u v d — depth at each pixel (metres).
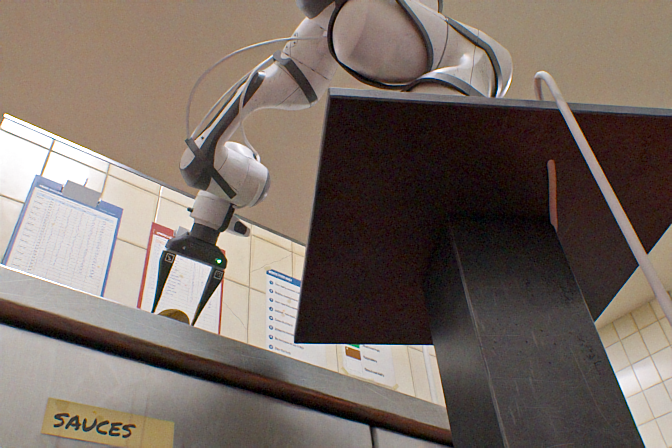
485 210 0.543
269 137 3.112
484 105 0.458
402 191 0.519
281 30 2.676
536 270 0.512
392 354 1.970
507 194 0.529
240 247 1.827
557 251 0.530
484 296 0.486
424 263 0.594
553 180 0.509
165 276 1.246
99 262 1.477
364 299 0.632
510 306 0.483
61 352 0.565
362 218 0.541
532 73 2.920
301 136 3.120
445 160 0.495
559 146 0.492
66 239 1.458
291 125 3.064
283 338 1.715
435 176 0.508
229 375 0.655
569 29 2.758
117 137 3.055
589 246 0.589
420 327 0.678
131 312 0.612
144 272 1.544
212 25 2.639
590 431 0.417
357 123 0.462
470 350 0.472
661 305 0.308
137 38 2.664
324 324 0.662
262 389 0.683
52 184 1.530
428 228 0.556
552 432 0.413
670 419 4.018
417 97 0.453
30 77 2.775
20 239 1.383
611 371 0.452
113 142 3.077
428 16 0.768
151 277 1.546
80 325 0.572
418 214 0.541
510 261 0.515
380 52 0.754
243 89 1.134
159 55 2.731
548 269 0.514
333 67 1.164
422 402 0.803
